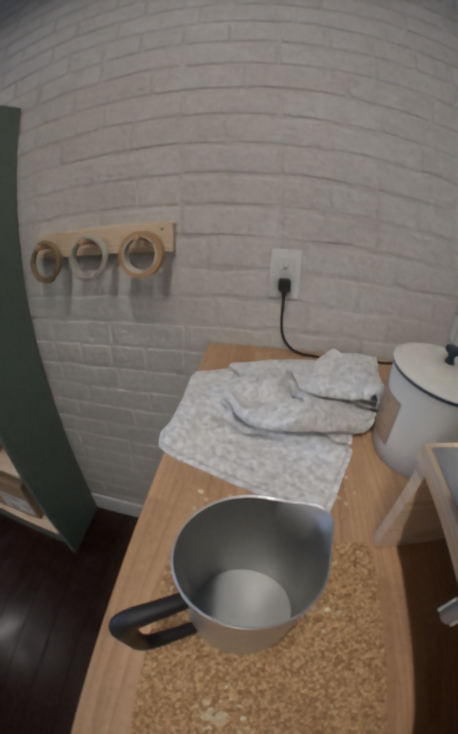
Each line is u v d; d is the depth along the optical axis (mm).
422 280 625
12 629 600
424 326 682
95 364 849
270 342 757
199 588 254
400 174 509
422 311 663
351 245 614
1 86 382
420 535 290
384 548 303
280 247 637
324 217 591
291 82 431
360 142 488
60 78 413
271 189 572
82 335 802
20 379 757
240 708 138
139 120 501
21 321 738
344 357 610
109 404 921
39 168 556
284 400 491
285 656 189
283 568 239
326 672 168
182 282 701
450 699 97
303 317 716
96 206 616
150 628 216
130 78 437
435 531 286
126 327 775
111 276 706
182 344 783
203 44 386
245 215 607
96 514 1222
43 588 826
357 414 515
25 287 738
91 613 794
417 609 220
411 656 169
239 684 162
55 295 746
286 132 501
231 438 473
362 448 462
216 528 212
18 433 747
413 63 338
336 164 524
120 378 864
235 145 529
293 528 204
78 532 1063
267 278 678
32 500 938
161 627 211
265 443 466
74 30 315
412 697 121
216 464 424
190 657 186
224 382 607
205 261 671
